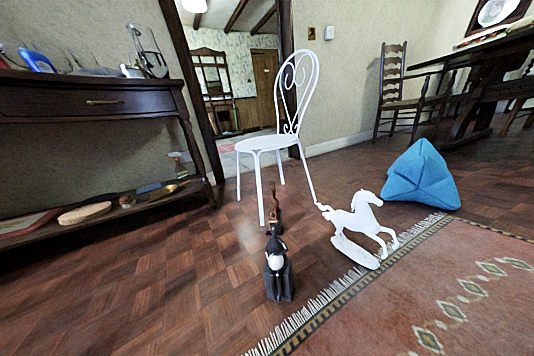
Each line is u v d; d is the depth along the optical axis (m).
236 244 0.906
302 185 1.452
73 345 0.626
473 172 1.312
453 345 0.497
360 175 1.492
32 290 0.860
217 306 0.637
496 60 1.545
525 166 1.311
